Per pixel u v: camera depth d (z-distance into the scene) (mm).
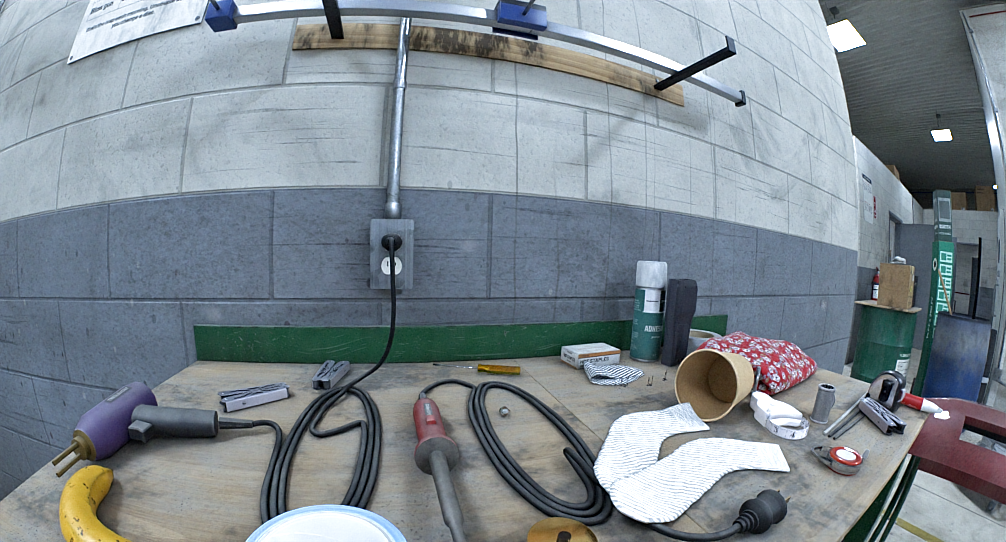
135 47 435
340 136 585
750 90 799
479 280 675
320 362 611
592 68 670
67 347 470
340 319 625
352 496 260
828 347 1052
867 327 1833
